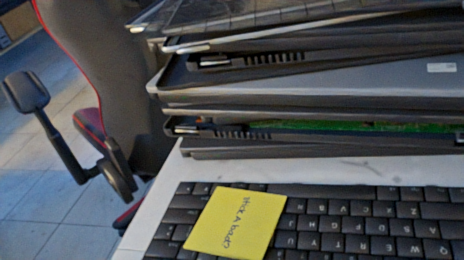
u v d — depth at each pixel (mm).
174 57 459
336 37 333
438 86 309
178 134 459
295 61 367
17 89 995
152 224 383
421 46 334
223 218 363
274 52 399
